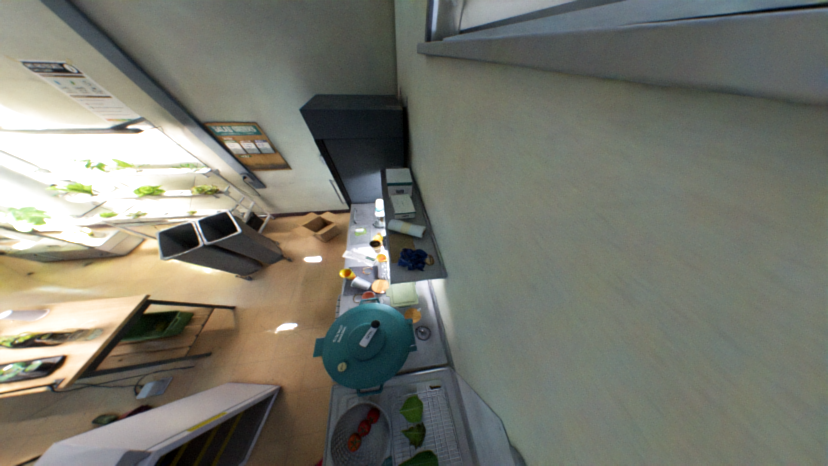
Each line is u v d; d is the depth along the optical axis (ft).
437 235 2.607
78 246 6.554
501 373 1.270
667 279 0.415
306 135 5.583
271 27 3.560
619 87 0.451
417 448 2.223
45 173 5.571
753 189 0.303
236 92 4.418
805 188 0.265
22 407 4.248
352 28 3.699
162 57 3.748
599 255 0.548
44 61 3.605
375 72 4.389
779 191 0.283
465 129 1.296
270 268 7.059
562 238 0.662
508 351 1.138
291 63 4.065
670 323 0.420
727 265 0.337
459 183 1.542
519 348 1.018
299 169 6.702
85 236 6.341
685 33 0.284
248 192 7.435
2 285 6.284
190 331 4.845
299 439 4.024
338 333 2.305
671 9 0.423
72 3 3.050
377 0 3.416
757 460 0.334
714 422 0.377
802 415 0.289
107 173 5.484
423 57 2.071
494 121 0.958
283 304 6.098
